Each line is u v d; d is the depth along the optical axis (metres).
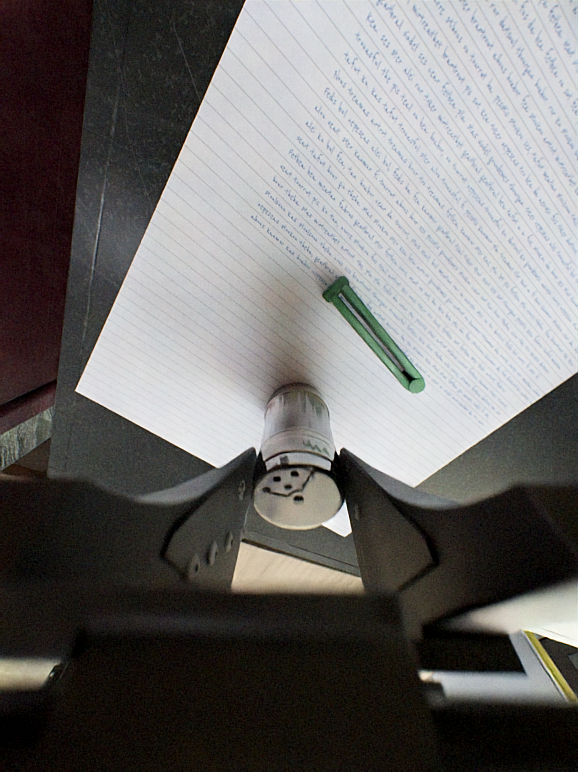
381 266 0.157
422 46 0.116
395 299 0.165
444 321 0.172
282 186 0.139
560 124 0.128
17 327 0.312
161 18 0.113
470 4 0.111
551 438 0.216
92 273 0.160
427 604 0.055
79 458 0.228
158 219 0.146
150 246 0.152
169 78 0.121
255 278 0.160
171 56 0.118
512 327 0.173
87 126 0.129
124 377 0.192
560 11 0.112
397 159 0.134
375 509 0.084
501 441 0.217
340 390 0.196
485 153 0.133
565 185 0.139
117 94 0.124
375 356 0.183
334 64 0.119
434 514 0.051
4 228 0.253
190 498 0.066
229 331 0.175
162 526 0.052
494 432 0.213
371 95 0.123
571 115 0.126
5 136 0.223
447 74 0.120
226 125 0.128
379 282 0.161
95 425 0.212
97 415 0.208
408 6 0.111
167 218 0.146
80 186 0.140
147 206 0.144
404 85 0.122
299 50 0.117
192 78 0.121
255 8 0.112
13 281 0.283
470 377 0.190
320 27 0.114
